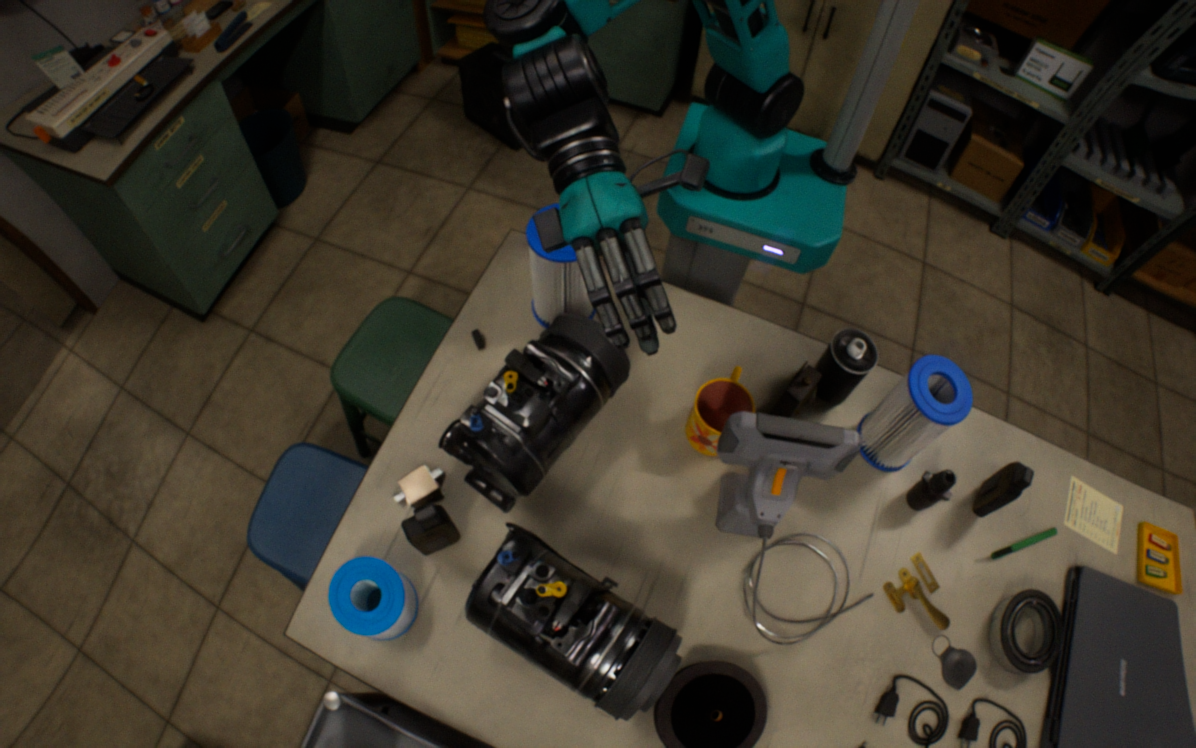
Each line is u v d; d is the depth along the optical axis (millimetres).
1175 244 1864
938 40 1669
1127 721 754
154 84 1320
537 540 802
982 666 831
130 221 1410
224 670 1447
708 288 1272
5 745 1302
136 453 1710
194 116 1433
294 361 1873
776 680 834
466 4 2190
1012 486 833
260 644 1492
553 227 509
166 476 1685
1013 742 771
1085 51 1752
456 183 2204
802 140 1092
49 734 1314
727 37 740
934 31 1644
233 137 1633
